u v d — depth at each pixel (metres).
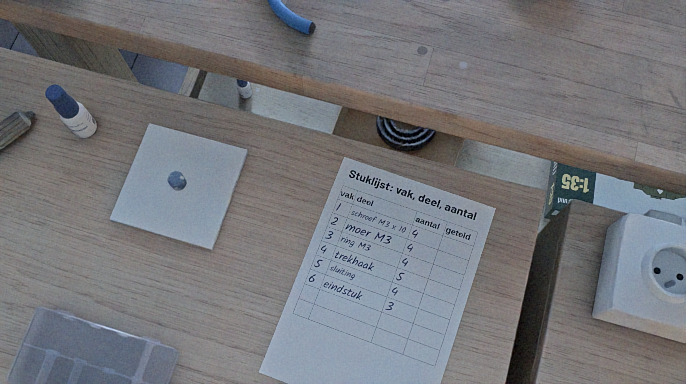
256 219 0.625
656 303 0.545
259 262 0.612
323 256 0.612
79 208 0.631
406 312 0.595
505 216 0.622
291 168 0.640
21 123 0.642
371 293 0.601
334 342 0.588
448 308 0.596
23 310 0.601
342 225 0.621
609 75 0.611
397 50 0.622
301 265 0.610
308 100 1.265
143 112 0.661
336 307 0.598
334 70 0.616
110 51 0.903
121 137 0.653
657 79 0.609
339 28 0.630
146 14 0.638
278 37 0.628
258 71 0.628
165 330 0.594
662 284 0.556
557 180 1.149
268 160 0.643
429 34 0.627
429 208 0.625
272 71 0.620
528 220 0.621
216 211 0.622
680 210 1.129
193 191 0.628
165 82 1.568
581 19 0.630
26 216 0.629
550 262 0.645
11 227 0.626
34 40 0.812
